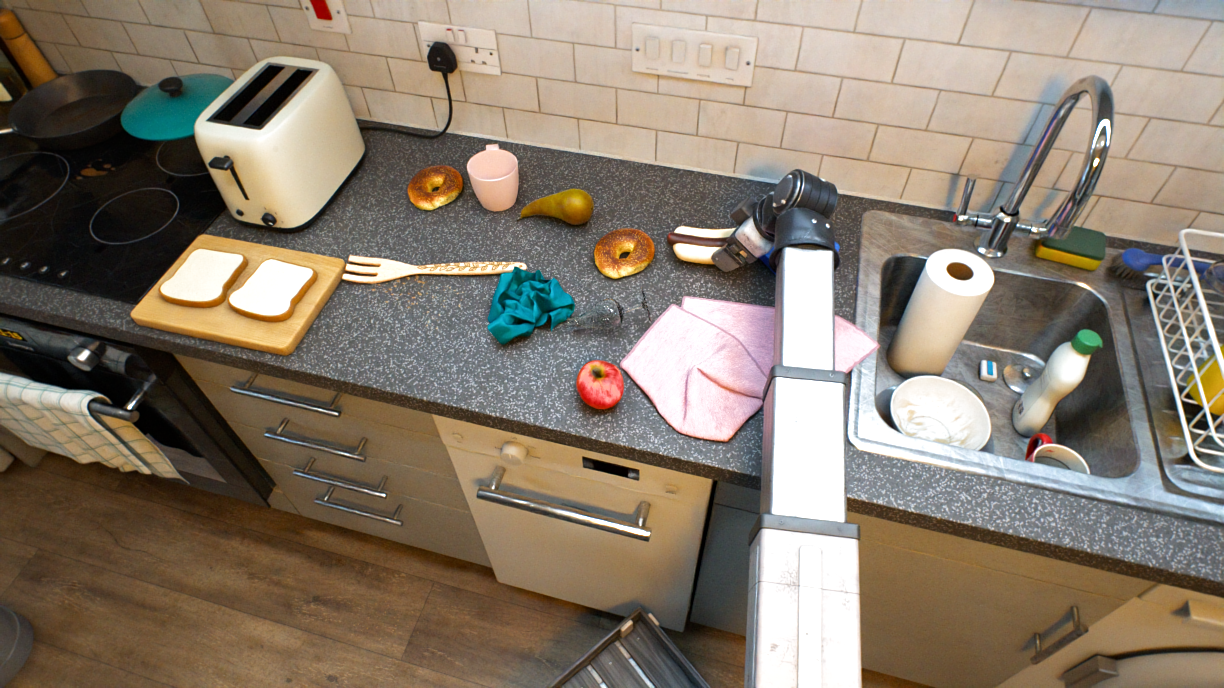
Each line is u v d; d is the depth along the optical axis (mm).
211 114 1176
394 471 1379
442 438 1173
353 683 1646
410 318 1140
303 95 1207
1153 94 1041
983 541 926
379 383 1061
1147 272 1171
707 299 1151
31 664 1683
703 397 1013
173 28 1443
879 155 1236
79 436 1361
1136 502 915
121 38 1501
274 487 1668
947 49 1072
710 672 1648
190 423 1356
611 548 1342
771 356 1067
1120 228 1217
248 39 1413
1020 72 1068
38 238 1267
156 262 1222
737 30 1137
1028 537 893
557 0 1180
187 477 1616
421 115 1442
